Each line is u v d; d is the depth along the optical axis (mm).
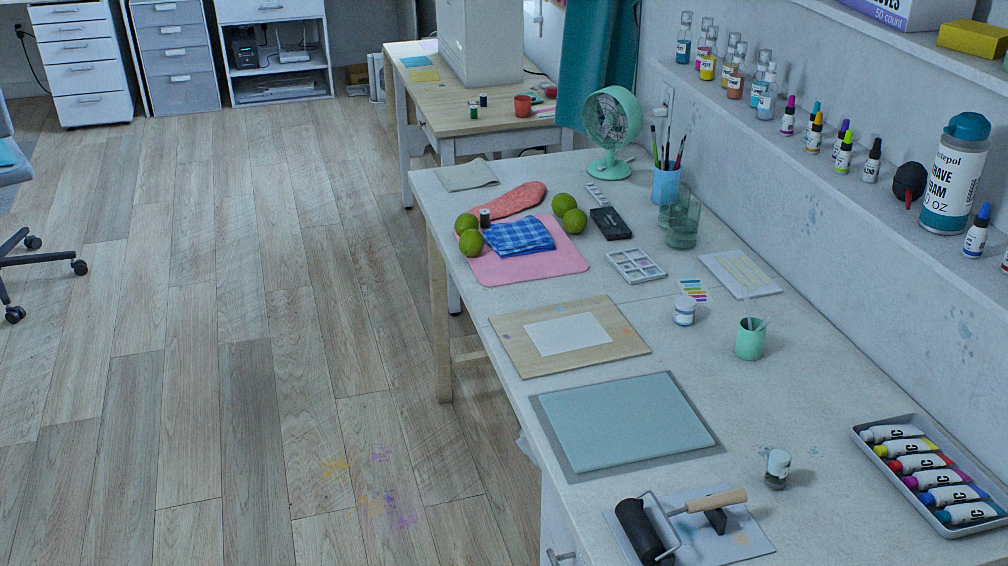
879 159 1601
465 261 2046
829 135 1697
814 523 1362
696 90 1920
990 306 1206
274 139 4724
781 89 1887
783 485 1416
